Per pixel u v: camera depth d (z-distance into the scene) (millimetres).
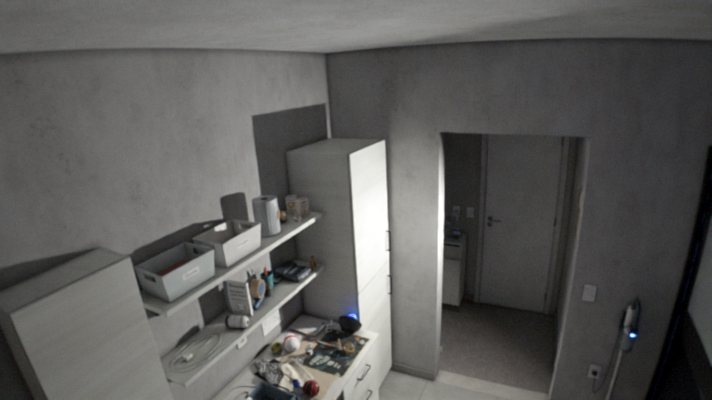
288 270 2415
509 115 2362
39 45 1011
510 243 3973
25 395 1130
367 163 2497
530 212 3789
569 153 3468
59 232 1252
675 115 1937
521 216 3842
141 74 1501
